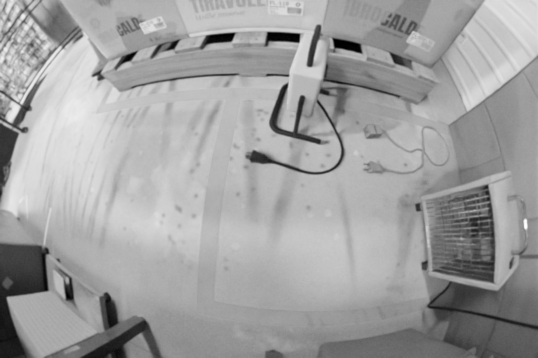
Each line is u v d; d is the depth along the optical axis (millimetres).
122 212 437
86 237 415
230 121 493
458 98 532
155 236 423
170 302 383
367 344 314
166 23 342
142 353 330
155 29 353
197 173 461
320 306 383
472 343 190
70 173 471
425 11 216
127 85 517
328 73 481
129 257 408
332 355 289
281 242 421
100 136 502
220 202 443
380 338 331
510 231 159
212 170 462
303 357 347
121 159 476
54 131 537
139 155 477
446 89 540
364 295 385
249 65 480
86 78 612
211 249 418
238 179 456
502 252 152
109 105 535
